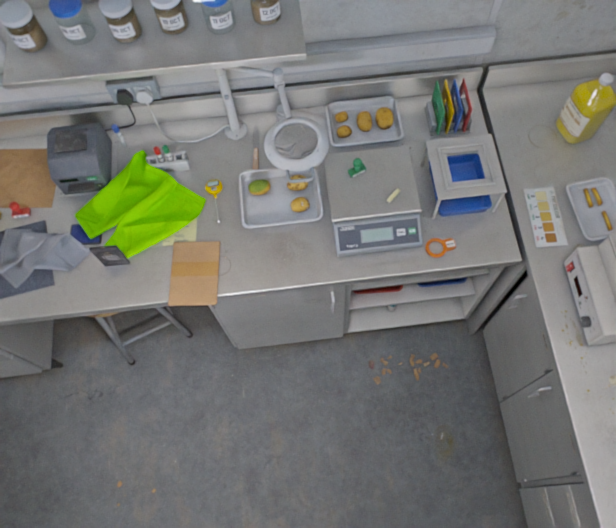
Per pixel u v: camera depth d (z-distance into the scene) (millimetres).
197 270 1862
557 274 1854
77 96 1898
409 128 2063
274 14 1539
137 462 2507
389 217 1850
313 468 2492
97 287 1848
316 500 2445
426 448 2520
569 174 1989
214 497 2452
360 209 1837
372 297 2367
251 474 2485
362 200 1849
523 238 1902
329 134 2021
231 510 2433
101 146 1922
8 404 2602
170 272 1866
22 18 1450
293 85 2039
